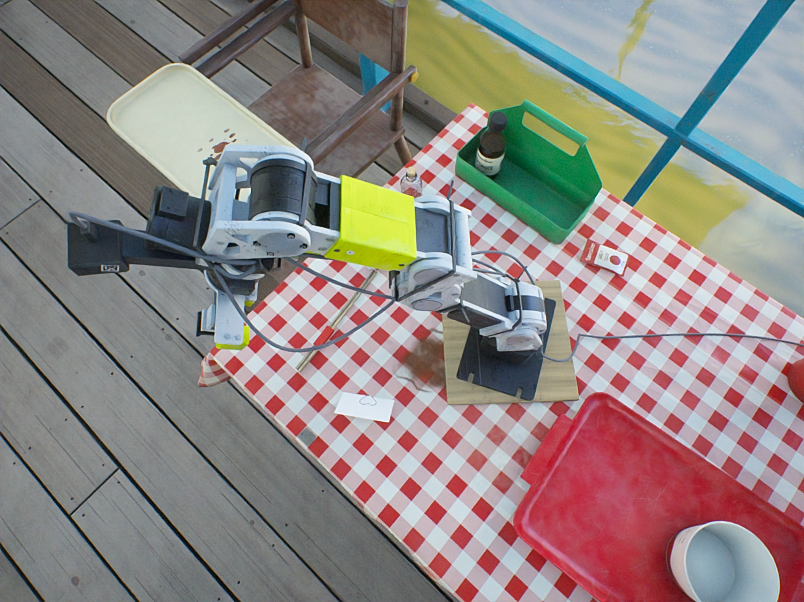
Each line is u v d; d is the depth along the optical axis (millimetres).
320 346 503
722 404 780
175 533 1402
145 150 962
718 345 815
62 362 1583
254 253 413
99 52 2064
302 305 849
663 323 830
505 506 730
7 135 1914
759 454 753
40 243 1740
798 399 782
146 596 1343
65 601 1341
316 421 778
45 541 1395
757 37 962
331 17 1068
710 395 786
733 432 765
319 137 982
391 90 990
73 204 1798
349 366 809
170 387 1551
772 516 710
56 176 1843
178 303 1654
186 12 2144
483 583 694
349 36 1071
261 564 1368
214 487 1441
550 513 721
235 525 1404
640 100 1261
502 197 885
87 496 1437
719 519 716
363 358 814
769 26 936
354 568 1362
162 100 1008
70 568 1370
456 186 933
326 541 1387
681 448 738
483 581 695
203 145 966
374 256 441
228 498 1430
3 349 1600
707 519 716
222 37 1064
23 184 1831
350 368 808
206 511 1418
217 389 1547
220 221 375
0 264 1714
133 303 1655
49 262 1713
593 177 823
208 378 909
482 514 726
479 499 733
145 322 1630
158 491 1439
